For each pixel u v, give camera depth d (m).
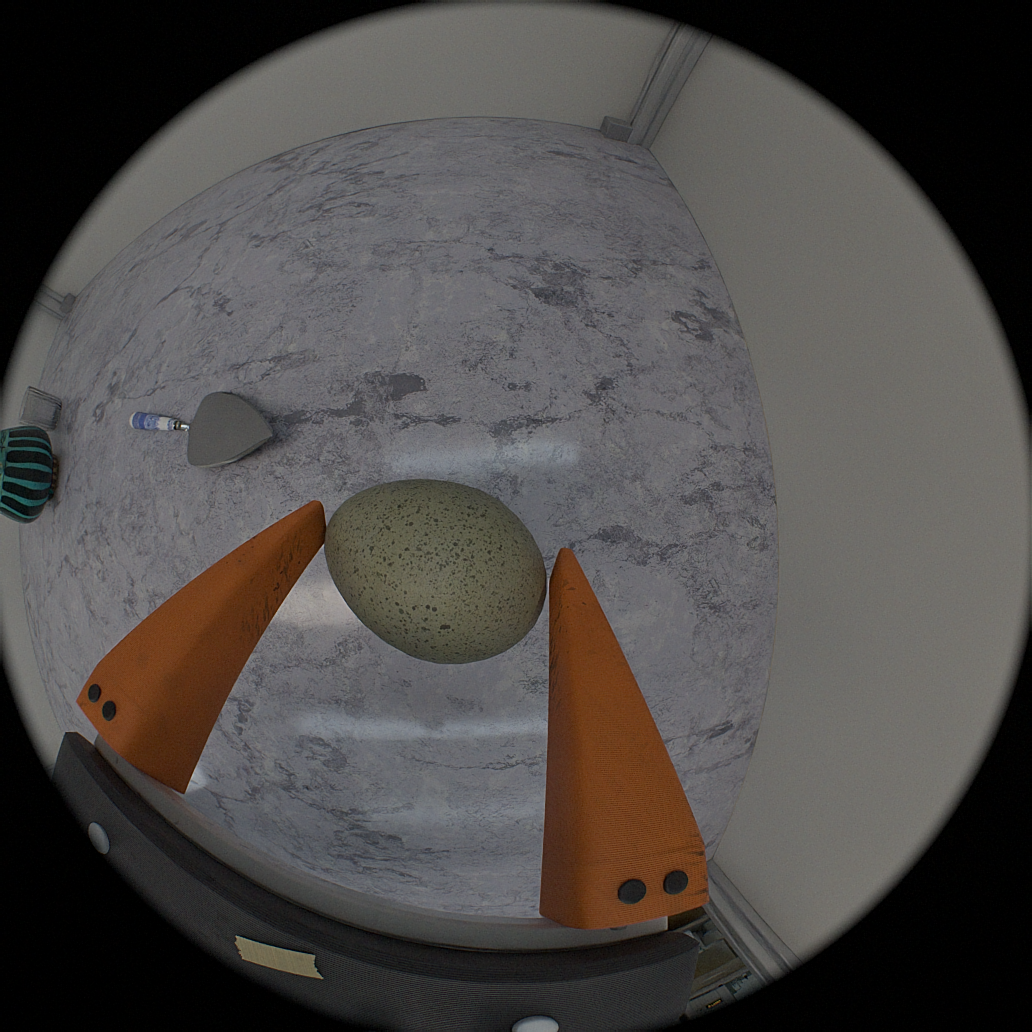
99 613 0.183
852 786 0.116
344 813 0.217
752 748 0.264
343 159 0.229
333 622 0.225
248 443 0.198
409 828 0.224
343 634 0.226
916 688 0.091
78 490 0.179
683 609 0.255
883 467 0.141
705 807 0.257
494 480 0.241
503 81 0.177
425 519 0.087
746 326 0.264
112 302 0.178
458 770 0.232
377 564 0.084
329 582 0.226
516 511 0.242
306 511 0.094
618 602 0.248
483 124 0.251
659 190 0.273
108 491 0.192
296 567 0.090
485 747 0.235
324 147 0.225
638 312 0.258
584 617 0.078
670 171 0.267
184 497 0.210
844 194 0.072
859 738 0.132
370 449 0.232
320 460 0.227
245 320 0.219
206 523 0.213
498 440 0.242
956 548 0.075
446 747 0.231
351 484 0.230
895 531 0.133
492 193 0.248
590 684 0.061
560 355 0.249
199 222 0.202
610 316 0.255
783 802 0.190
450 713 0.233
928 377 0.082
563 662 0.071
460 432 0.239
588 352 0.251
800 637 0.231
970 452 0.058
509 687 0.238
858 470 0.167
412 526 0.086
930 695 0.075
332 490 0.228
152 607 0.201
